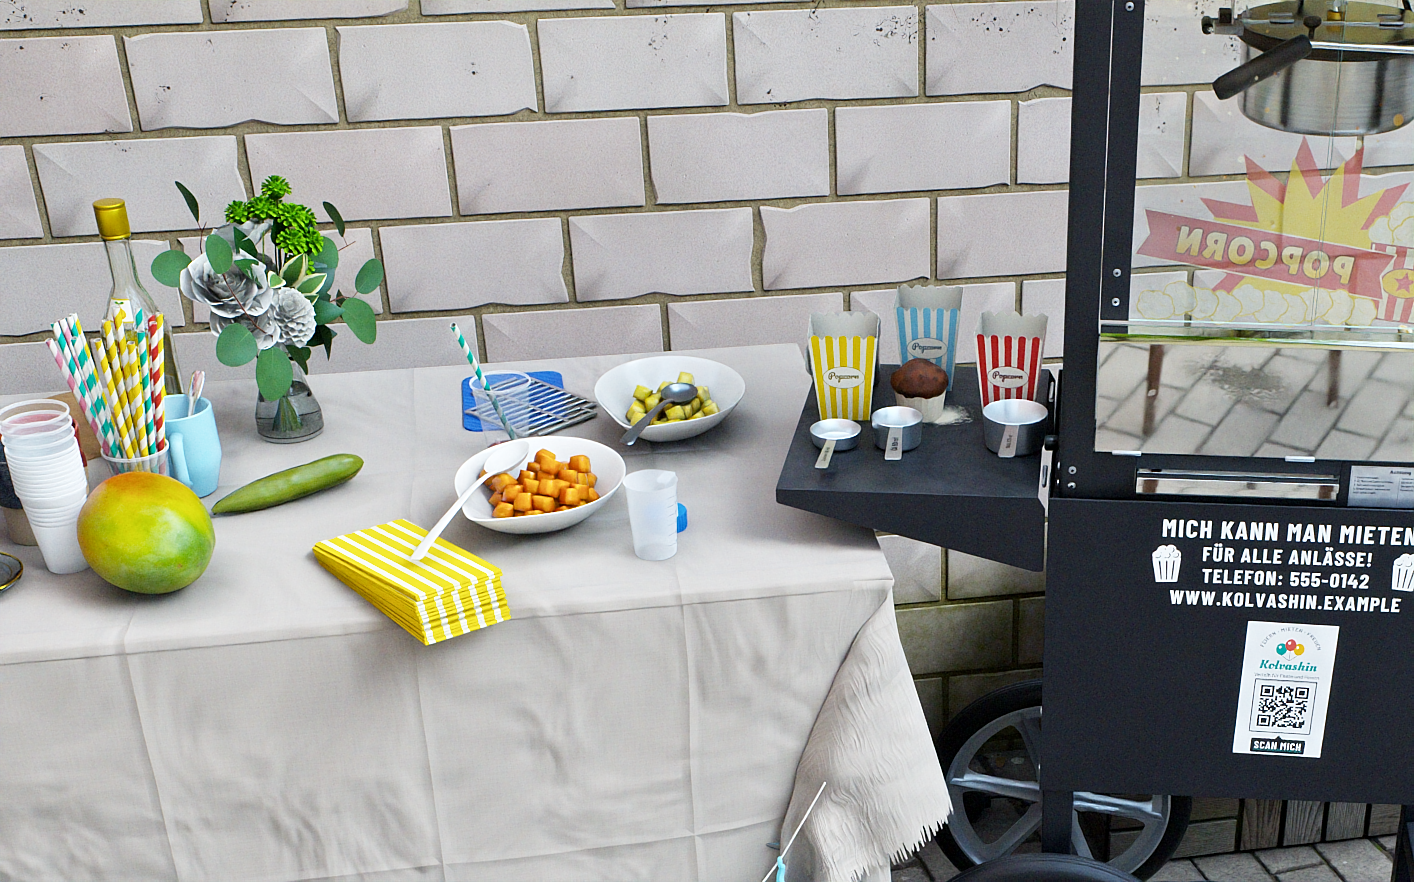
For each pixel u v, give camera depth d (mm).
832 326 2403
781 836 2396
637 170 2742
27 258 2640
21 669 2085
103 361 2161
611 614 2190
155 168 2615
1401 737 2355
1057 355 3008
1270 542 2235
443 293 2774
